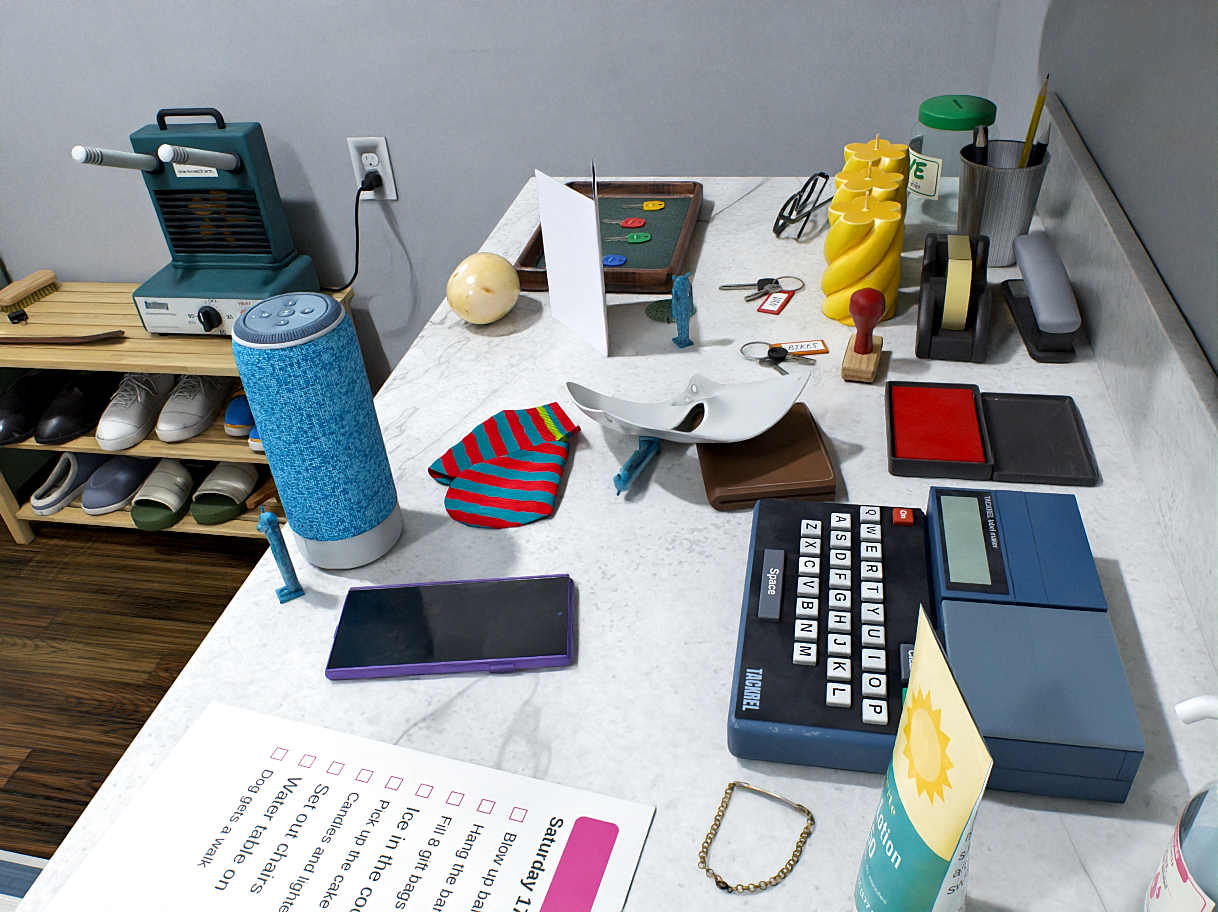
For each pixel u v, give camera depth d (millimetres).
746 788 516
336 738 564
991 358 849
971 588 556
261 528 629
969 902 460
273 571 689
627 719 562
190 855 508
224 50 1820
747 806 510
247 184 1799
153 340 1908
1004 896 461
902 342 882
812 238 1076
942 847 369
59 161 2029
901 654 537
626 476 716
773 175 1762
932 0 1548
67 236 2137
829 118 1685
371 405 646
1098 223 846
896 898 406
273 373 588
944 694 361
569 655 595
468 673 599
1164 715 537
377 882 489
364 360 2180
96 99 1929
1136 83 827
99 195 2059
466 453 769
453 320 979
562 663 593
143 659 1908
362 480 649
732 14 1617
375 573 680
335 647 611
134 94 1907
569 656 594
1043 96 941
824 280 910
